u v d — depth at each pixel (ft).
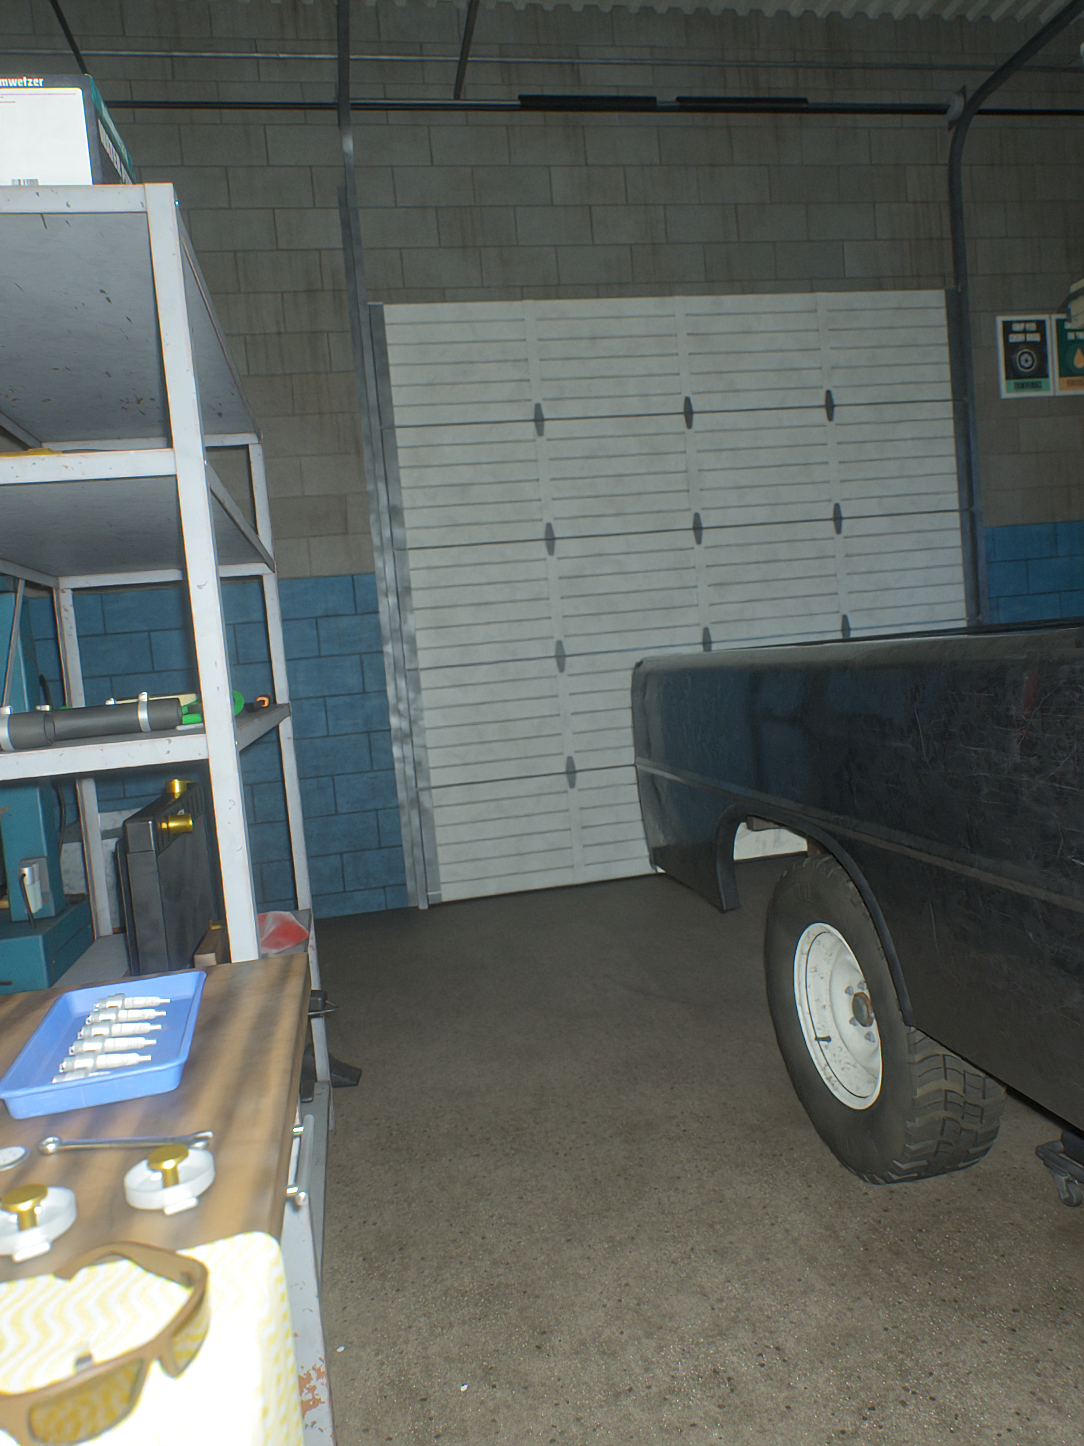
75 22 15.637
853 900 6.945
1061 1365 5.416
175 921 6.495
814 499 18.056
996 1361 5.488
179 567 8.491
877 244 18.262
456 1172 8.066
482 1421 5.397
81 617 16.031
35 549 6.760
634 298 17.287
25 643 9.439
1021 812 4.647
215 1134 2.666
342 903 16.998
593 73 17.169
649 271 17.500
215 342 6.282
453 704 17.011
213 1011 3.676
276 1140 2.598
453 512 16.869
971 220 18.586
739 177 17.729
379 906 17.116
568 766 17.416
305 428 16.545
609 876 17.654
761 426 17.810
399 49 16.557
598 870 17.612
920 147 18.336
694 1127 8.450
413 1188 7.880
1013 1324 5.762
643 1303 6.245
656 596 17.589
